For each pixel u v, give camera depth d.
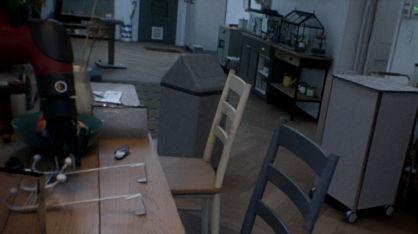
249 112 5.317
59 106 1.040
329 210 3.033
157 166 1.357
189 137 3.139
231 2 9.028
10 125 1.418
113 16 9.760
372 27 4.954
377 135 2.748
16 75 5.398
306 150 1.299
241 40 6.932
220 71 3.258
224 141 2.102
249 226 1.502
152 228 1.009
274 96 6.078
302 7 5.947
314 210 1.167
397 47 4.075
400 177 3.010
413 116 2.872
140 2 9.861
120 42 9.538
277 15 6.328
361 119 2.763
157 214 1.074
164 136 3.269
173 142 3.232
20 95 1.468
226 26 7.838
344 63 5.067
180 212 2.701
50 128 1.073
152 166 1.352
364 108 2.736
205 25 9.324
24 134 1.244
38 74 1.030
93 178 1.213
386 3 4.887
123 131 1.545
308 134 4.771
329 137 3.021
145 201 1.129
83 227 0.972
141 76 6.424
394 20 5.029
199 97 3.033
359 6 4.890
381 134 2.765
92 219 1.009
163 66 7.480
